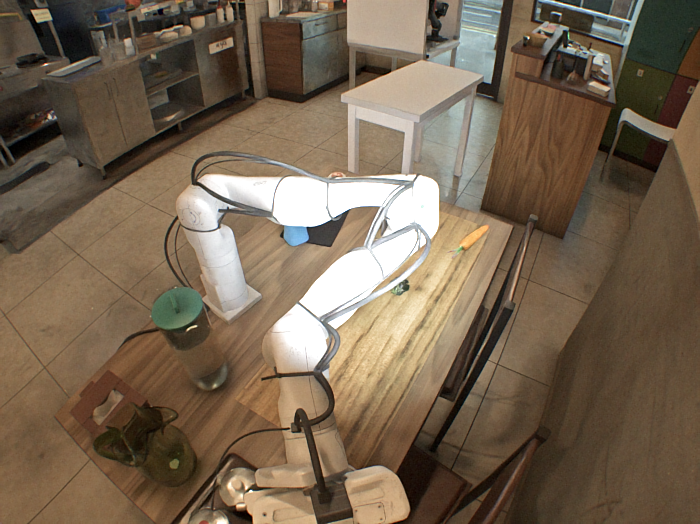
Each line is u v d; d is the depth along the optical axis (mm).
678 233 733
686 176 770
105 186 2727
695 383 464
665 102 2647
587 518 604
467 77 2238
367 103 1880
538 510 907
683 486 391
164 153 3061
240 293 935
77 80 2219
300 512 441
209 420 757
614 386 818
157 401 778
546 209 2260
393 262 626
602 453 701
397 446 731
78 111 2352
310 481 401
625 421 663
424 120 1932
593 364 1079
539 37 1895
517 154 2154
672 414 493
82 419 638
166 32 3115
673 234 764
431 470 931
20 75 2861
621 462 592
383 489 463
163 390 799
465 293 1020
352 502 455
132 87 2654
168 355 865
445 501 871
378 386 826
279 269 1074
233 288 907
